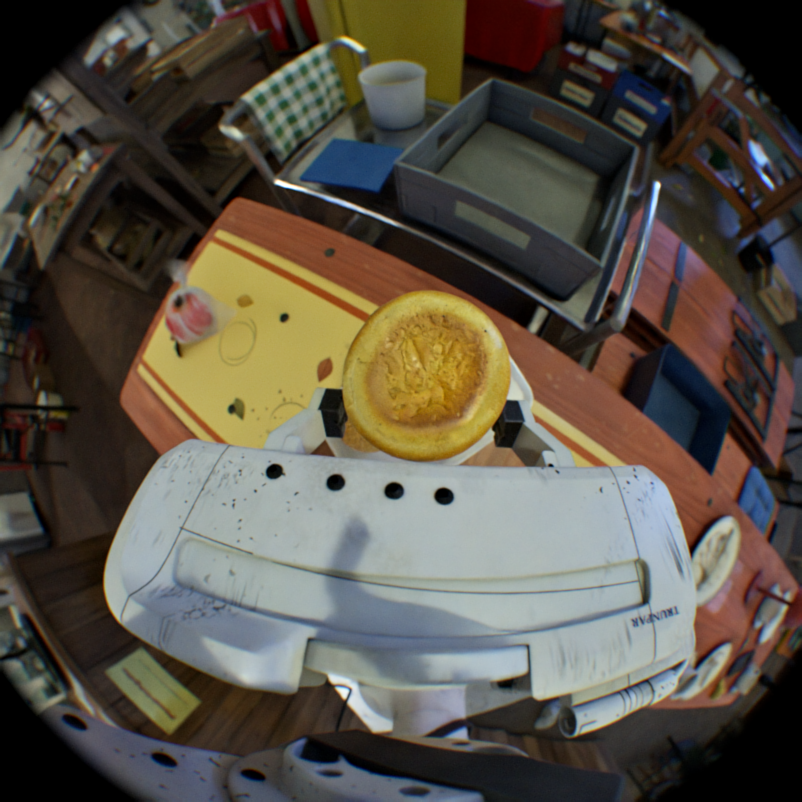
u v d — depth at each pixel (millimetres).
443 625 59
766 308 969
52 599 405
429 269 735
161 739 292
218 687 645
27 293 1754
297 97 391
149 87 460
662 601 52
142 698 388
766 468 859
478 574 67
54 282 1660
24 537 1070
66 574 543
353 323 418
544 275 375
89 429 1375
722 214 1056
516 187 413
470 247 421
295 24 1160
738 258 1026
